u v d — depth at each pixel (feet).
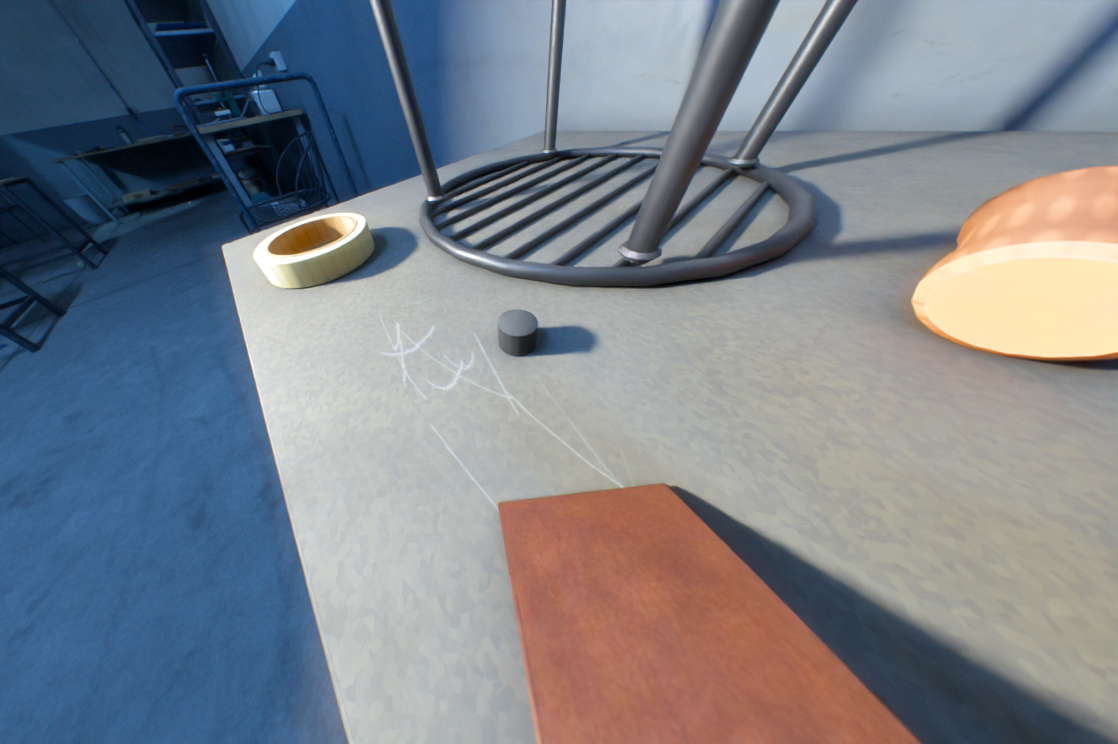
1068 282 0.272
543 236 0.706
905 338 0.365
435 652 0.220
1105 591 0.192
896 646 0.190
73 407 3.777
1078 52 0.727
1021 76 0.792
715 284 0.500
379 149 3.979
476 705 0.198
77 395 3.957
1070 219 0.305
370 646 0.228
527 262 0.581
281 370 0.495
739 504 0.262
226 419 3.250
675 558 0.211
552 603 0.197
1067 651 0.177
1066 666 0.173
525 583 0.213
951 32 0.836
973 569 0.210
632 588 0.198
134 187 14.156
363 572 0.265
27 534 2.549
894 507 0.244
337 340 0.536
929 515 0.236
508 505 0.285
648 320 0.458
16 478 3.033
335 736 1.487
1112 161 0.607
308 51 4.173
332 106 4.473
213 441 3.045
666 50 1.325
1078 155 0.648
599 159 1.207
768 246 0.503
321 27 3.567
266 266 0.687
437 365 0.451
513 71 1.943
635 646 0.168
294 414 0.418
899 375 0.330
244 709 1.601
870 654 0.189
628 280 0.510
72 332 5.412
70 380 4.248
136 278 7.111
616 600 0.192
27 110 11.376
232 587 2.047
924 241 0.502
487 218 0.846
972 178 0.641
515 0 1.714
